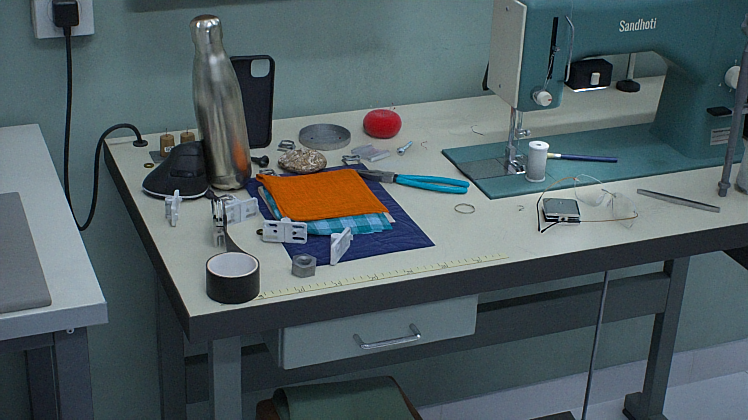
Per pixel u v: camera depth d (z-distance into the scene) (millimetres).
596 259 1668
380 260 1608
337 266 1589
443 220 1719
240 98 1719
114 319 2100
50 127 1905
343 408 1798
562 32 1748
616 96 2182
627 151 1950
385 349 1612
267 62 1995
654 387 2491
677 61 1863
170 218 1688
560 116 2086
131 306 2101
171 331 1994
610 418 2586
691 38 1842
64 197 1649
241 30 1953
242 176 1761
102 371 2137
